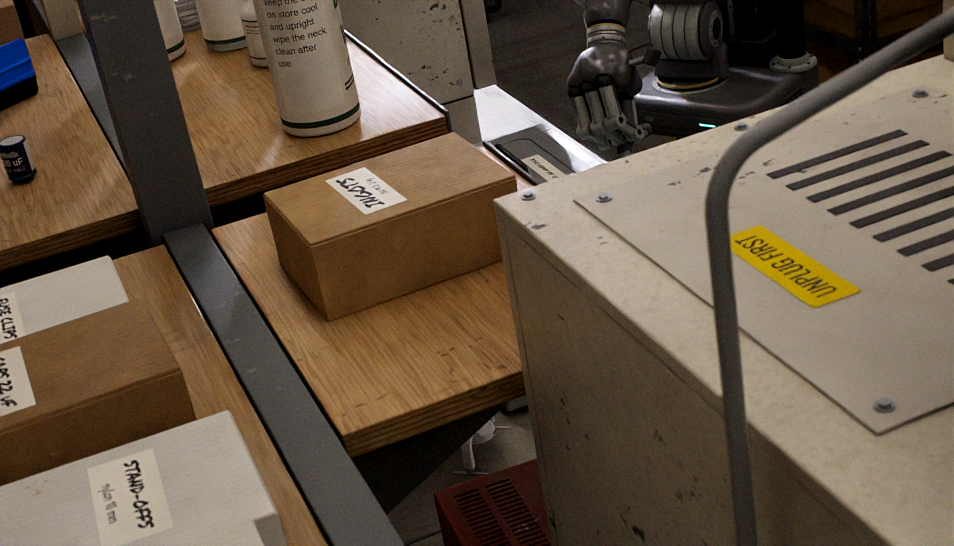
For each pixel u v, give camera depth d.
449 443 1.153
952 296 0.759
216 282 1.267
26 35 2.727
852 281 0.788
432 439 1.146
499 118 2.748
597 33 2.232
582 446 0.945
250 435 1.039
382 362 1.100
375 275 1.170
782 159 0.937
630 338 0.804
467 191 1.179
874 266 0.799
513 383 1.060
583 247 0.878
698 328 0.775
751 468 0.708
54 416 0.932
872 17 3.820
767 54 2.828
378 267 1.169
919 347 0.722
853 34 3.909
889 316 0.751
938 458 0.645
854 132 0.956
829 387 0.703
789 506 0.681
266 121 1.597
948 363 0.705
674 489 0.814
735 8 2.822
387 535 0.913
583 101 2.231
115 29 1.290
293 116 1.523
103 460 0.899
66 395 0.947
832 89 0.604
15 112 1.761
